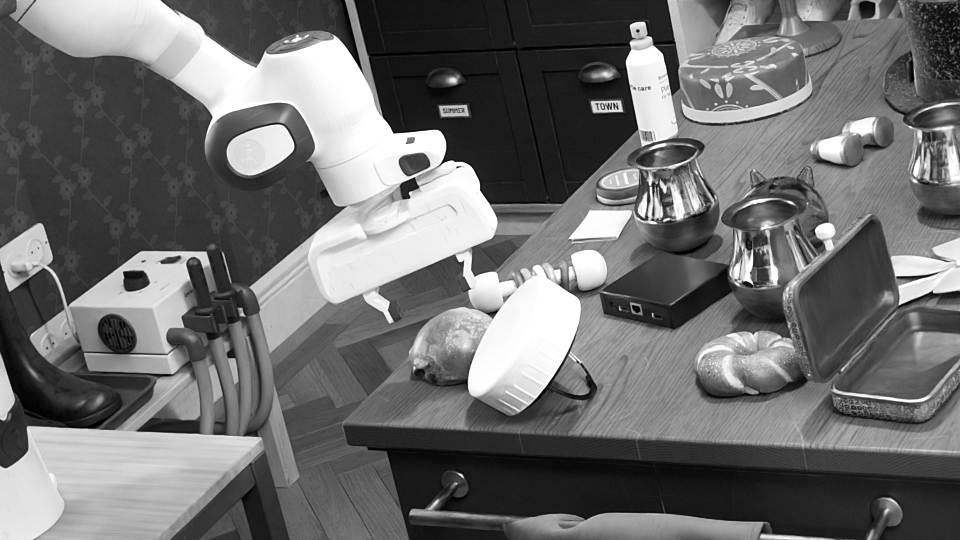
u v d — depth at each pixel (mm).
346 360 4611
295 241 4848
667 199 2481
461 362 2305
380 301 2330
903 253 2407
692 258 2434
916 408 2037
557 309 2178
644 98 2779
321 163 2253
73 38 2191
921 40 2780
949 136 2420
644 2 4658
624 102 4778
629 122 4793
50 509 2419
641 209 2503
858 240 2199
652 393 2214
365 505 4004
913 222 2479
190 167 4518
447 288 4861
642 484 2176
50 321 4121
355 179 2245
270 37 4779
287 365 4647
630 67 2774
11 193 4042
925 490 2036
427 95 4997
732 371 2167
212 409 3867
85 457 2559
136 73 4369
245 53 4696
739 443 2086
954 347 2171
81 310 3893
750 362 2159
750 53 2929
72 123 4196
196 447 2525
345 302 4902
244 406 3969
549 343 2159
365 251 2300
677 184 2479
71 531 2394
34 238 4082
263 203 4743
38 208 4106
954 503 2028
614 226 2628
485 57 4878
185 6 4514
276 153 2223
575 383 2269
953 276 2290
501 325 2233
